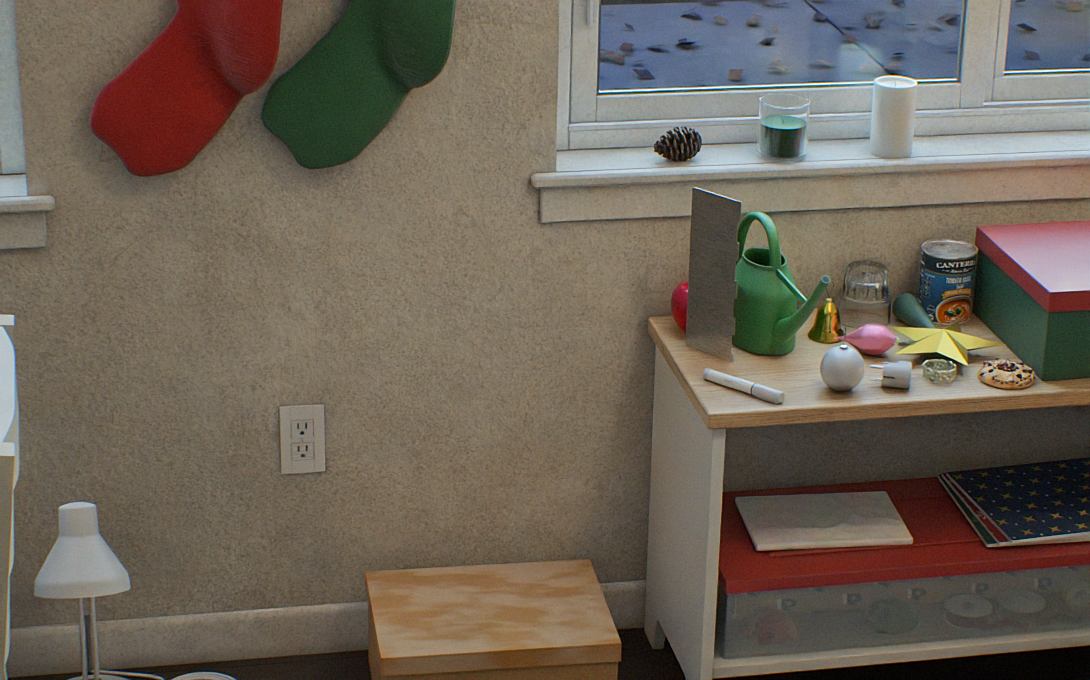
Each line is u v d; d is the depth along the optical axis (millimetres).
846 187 3680
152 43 3351
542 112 3546
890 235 3739
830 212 3703
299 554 3755
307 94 3414
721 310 3515
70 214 3464
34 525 3646
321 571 3774
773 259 3521
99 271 3507
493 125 3539
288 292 3579
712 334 3542
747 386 3411
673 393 3604
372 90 3436
